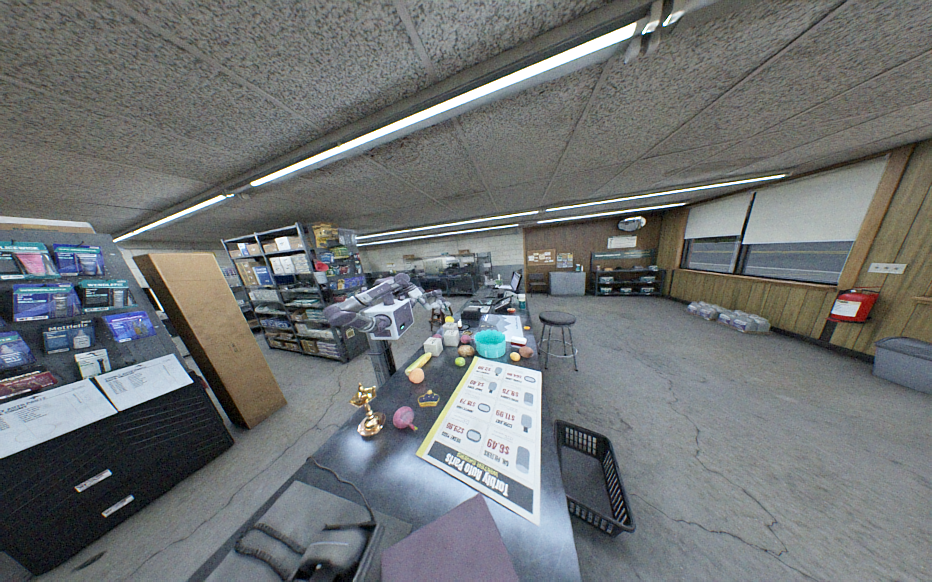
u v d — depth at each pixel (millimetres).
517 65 575
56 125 709
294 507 427
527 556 335
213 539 886
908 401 1298
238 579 333
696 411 1346
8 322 785
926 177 1432
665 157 1394
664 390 1556
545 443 527
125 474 957
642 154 1317
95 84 572
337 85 635
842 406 1299
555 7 475
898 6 531
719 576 688
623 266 4513
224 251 3719
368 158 1094
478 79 614
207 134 812
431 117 762
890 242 1581
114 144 830
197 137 826
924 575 660
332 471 494
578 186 1912
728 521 819
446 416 639
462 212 2672
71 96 604
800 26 566
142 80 571
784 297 2228
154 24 447
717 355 1956
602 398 1523
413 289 794
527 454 500
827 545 737
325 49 527
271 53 526
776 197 2285
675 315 3057
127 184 1176
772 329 2341
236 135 831
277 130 821
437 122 793
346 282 2365
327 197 1675
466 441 545
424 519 393
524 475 454
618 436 1214
